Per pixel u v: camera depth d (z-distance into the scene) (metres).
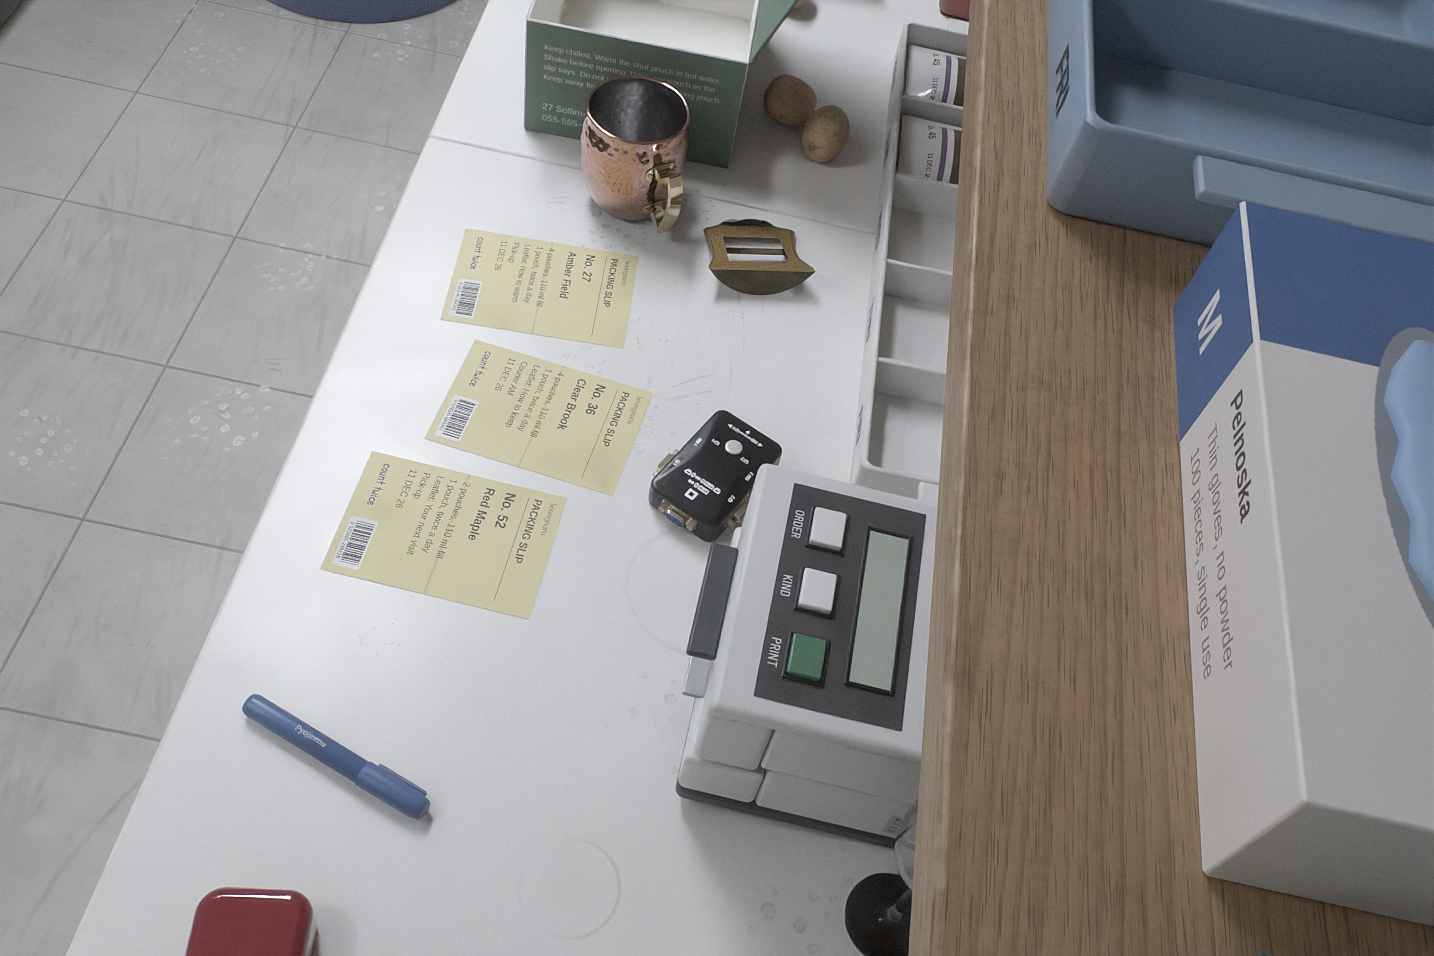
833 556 0.767
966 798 0.372
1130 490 0.446
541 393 0.990
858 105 1.246
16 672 1.712
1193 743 0.393
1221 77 0.584
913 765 0.709
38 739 1.666
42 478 1.883
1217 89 0.581
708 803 0.808
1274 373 0.406
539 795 0.809
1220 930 0.360
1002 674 0.397
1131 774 0.384
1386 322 0.428
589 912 0.772
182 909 0.740
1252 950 0.358
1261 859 0.352
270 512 0.897
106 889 0.740
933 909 0.353
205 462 1.939
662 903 0.782
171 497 1.896
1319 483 0.383
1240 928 0.361
